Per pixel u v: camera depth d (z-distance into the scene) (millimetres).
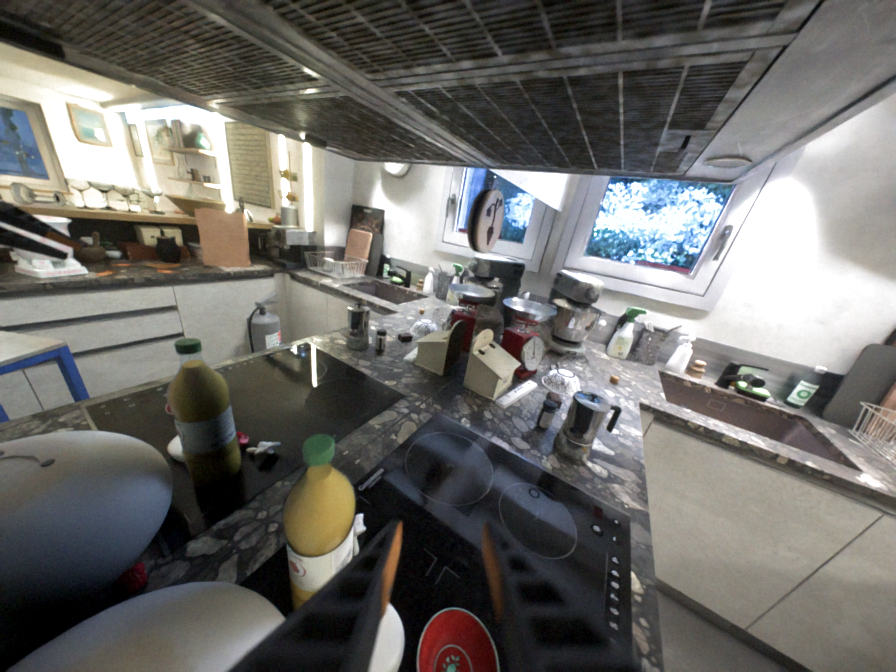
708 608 1210
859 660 948
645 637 422
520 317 1043
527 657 64
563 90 293
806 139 300
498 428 814
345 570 93
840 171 1058
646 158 462
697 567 1144
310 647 66
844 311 1141
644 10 182
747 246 1232
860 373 1117
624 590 474
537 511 585
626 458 779
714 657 1117
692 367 1398
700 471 1050
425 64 288
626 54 222
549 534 543
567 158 538
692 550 1138
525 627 72
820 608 967
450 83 316
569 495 634
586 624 74
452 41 246
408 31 243
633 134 376
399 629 366
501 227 874
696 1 169
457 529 525
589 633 73
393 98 379
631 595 468
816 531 920
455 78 306
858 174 1039
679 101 280
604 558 517
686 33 191
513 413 892
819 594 959
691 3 171
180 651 236
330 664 64
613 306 1571
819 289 1161
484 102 355
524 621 73
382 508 540
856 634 935
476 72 284
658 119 323
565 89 291
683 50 208
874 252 1065
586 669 63
